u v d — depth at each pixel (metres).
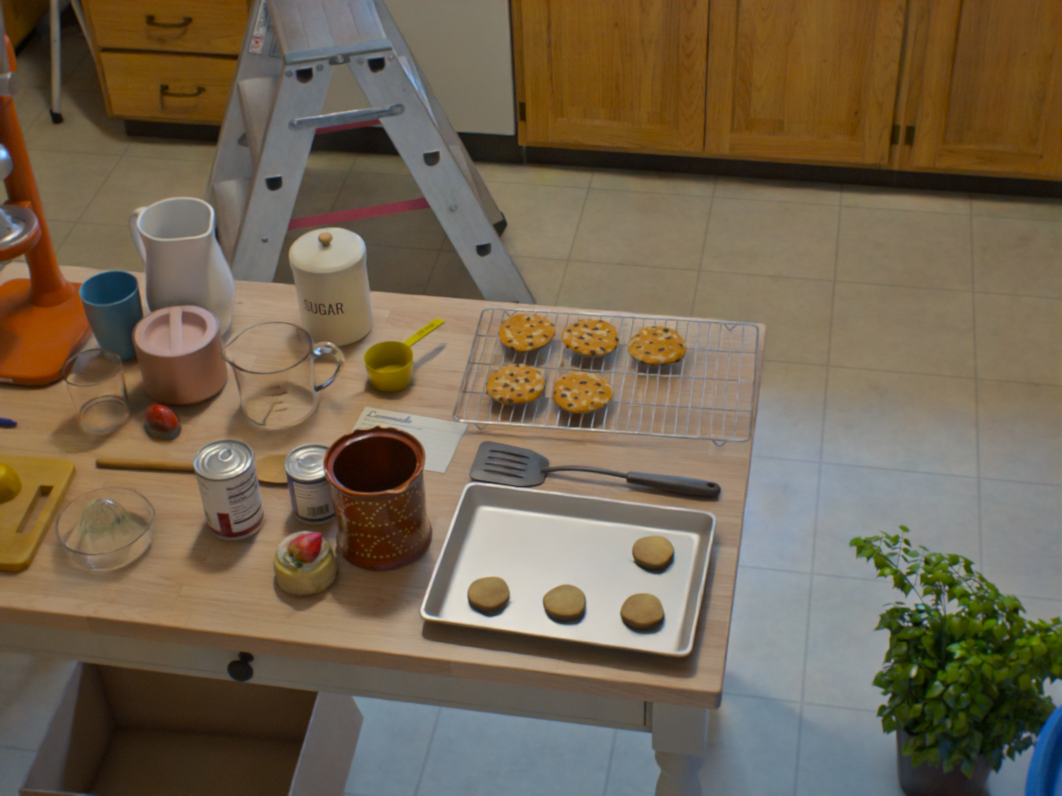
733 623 2.978
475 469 2.205
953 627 2.419
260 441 2.283
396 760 2.777
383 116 3.176
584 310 2.479
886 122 3.808
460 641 1.989
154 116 4.215
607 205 4.022
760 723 2.804
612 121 3.953
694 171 4.107
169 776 2.765
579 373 2.322
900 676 2.493
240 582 2.079
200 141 4.330
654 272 3.803
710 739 2.783
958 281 3.728
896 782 2.701
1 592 2.084
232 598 2.059
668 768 2.057
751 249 3.856
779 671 2.889
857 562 3.080
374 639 1.998
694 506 2.149
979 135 3.789
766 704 2.834
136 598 2.066
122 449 2.282
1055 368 3.483
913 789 2.647
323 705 2.601
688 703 1.934
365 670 2.071
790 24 3.698
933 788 2.608
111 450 2.282
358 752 2.793
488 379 2.322
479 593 2.026
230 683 2.735
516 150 4.150
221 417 2.326
